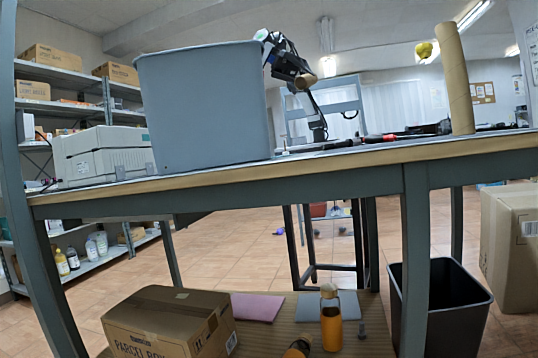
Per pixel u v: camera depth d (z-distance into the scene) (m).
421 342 0.379
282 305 1.060
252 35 3.648
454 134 0.507
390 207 3.064
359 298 1.010
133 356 0.672
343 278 1.576
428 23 3.537
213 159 0.548
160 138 0.522
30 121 0.564
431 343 0.629
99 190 0.487
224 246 2.567
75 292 1.710
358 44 4.406
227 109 0.535
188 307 0.747
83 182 0.648
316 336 0.823
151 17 2.532
